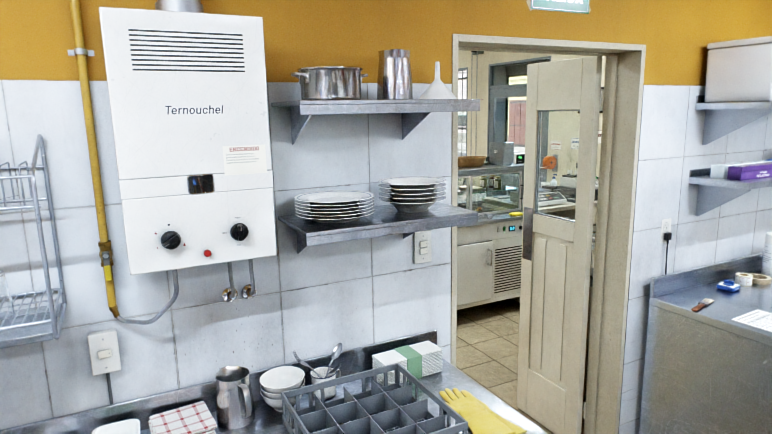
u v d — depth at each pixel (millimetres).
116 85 1240
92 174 1414
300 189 1710
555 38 2088
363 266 1860
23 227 1387
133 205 1298
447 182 1963
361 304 1882
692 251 2707
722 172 2506
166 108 1296
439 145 1920
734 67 2371
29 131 1358
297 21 1624
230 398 1575
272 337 1750
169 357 1610
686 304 2443
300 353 1805
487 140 6967
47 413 1484
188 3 1329
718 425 2316
